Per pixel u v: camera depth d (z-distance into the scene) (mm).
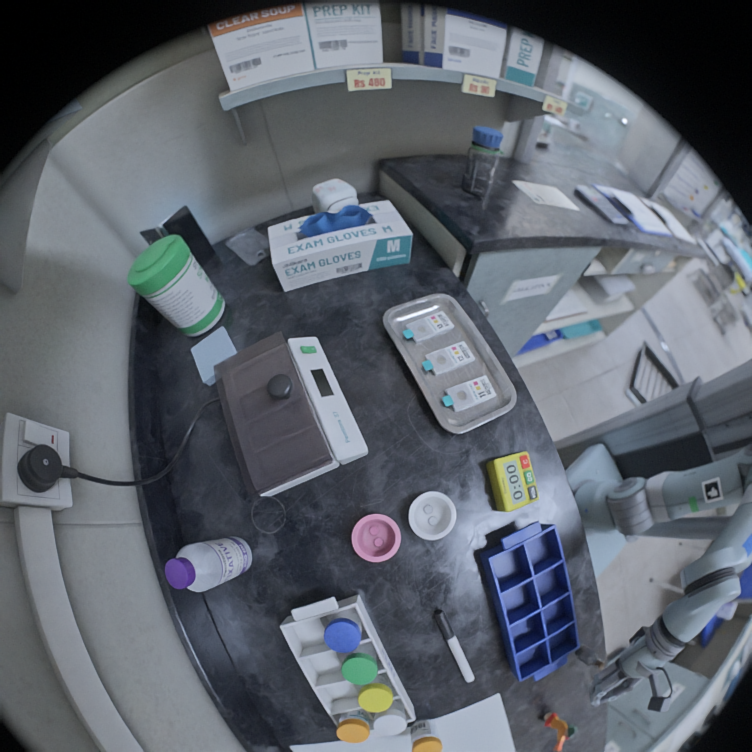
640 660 148
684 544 916
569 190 378
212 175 336
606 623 950
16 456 123
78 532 196
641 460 465
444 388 378
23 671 59
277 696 305
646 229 346
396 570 338
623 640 900
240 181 378
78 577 172
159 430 394
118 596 214
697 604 106
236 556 310
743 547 84
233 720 241
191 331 417
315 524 357
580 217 350
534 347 1075
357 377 394
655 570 963
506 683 285
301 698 303
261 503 368
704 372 1161
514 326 689
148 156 224
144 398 372
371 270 436
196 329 416
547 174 395
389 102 269
